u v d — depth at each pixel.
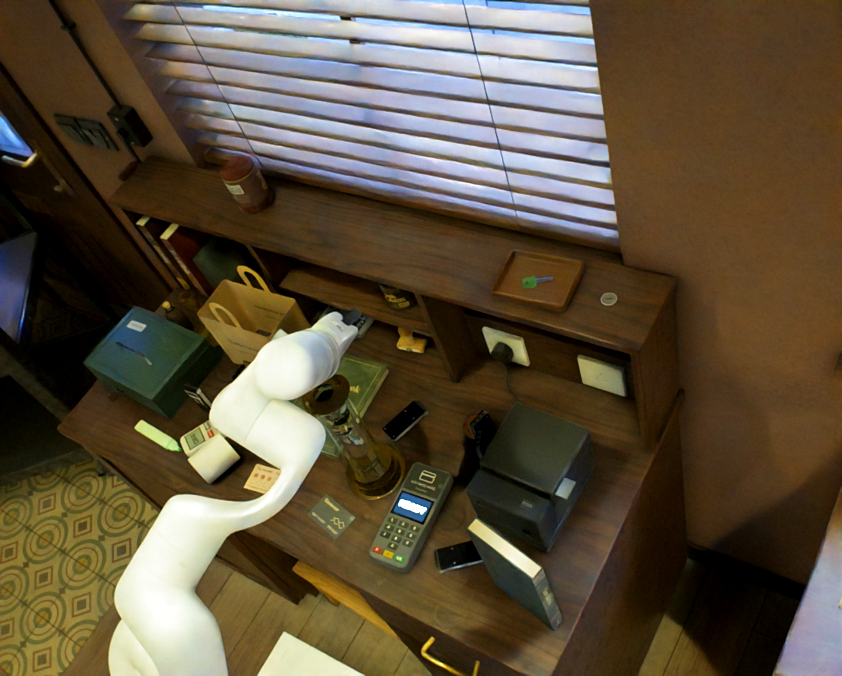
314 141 1.641
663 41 0.994
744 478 1.704
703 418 1.606
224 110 1.715
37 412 2.868
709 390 1.521
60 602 2.602
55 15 1.675
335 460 1.665
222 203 1.756
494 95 1.274
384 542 1.492
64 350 3.025
